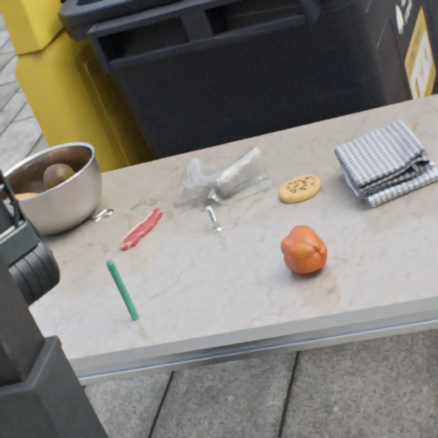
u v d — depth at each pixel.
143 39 2.643
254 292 1.871
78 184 2.274
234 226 2.102
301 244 1.819
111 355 1.872
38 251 1.518
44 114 2.768
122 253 2.171
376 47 2.596
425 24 3.234
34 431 1.379
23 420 1.372
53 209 2.264
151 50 2.554
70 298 2.085
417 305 1.692
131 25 2.517
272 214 2.090
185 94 2.707
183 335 1.833
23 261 1.505
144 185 2.416
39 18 2.675
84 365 1.897
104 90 2.905
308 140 2.318
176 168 2.434
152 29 2.621
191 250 2.080
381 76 2.614
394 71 2.758
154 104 2.747
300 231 1.839
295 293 1.823
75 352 1.908
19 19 2.638
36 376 1.358
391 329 1.739
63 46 2.772
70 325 1.996
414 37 3.051
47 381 1.380
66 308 2.057
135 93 2.741
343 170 2.082
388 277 1.766
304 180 2.134
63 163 2.461
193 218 2.193
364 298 1.739
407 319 1.724
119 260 2.149
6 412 1.370
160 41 2.635
